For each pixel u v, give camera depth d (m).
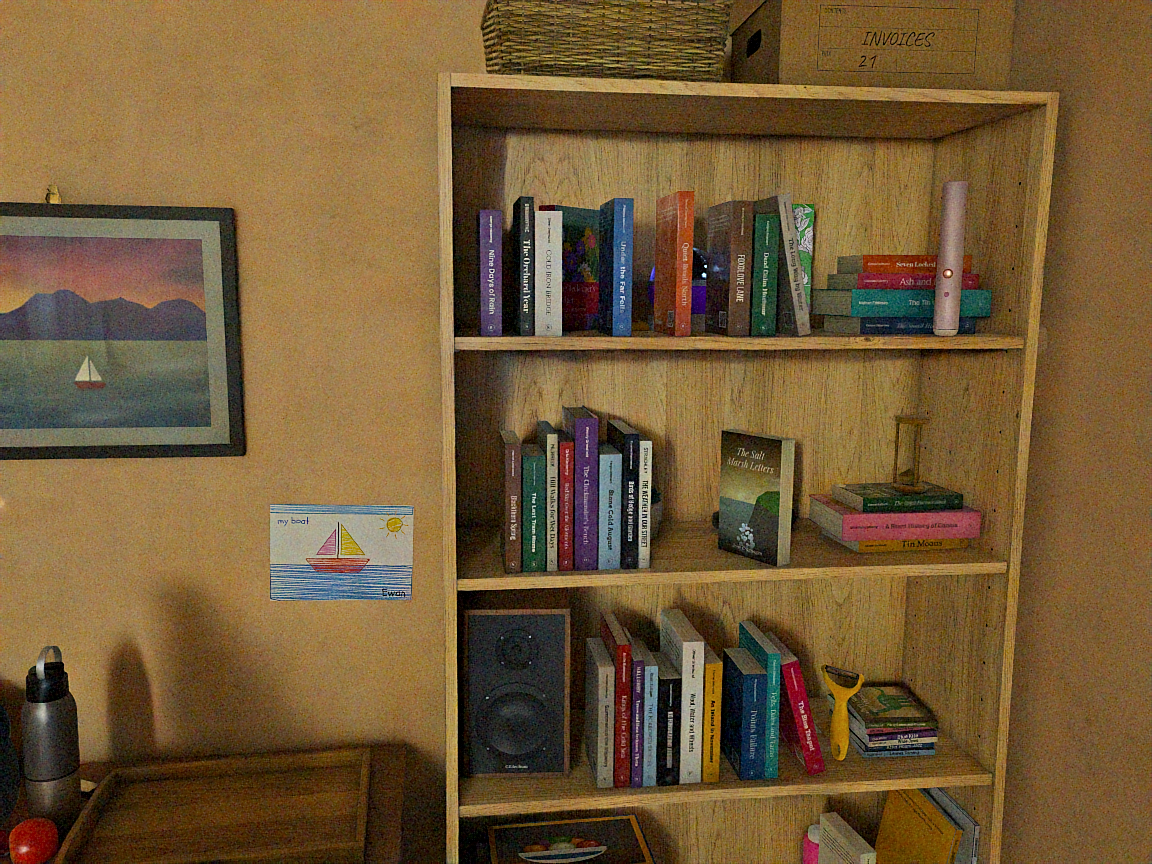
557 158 1.653
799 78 1.407
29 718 1.436
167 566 1.702
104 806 1.550
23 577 1.672
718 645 1.825
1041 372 1.516
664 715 1.510
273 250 1.647
